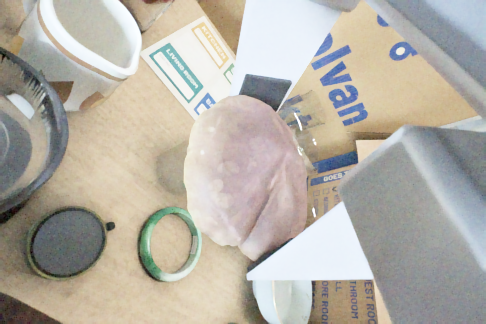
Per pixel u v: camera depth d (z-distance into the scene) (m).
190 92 0.321
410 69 0.536
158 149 0.256
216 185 0.058
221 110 0.068
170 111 0.286
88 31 0.179
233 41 0.597
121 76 0.146
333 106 0.654
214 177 0.058
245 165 0.063
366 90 0.598
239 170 0.061
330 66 0.580
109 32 0.176
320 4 0.068
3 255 0.141
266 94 0.091
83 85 0.148
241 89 0.087
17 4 0.187
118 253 0.194
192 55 0.350
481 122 4.671
